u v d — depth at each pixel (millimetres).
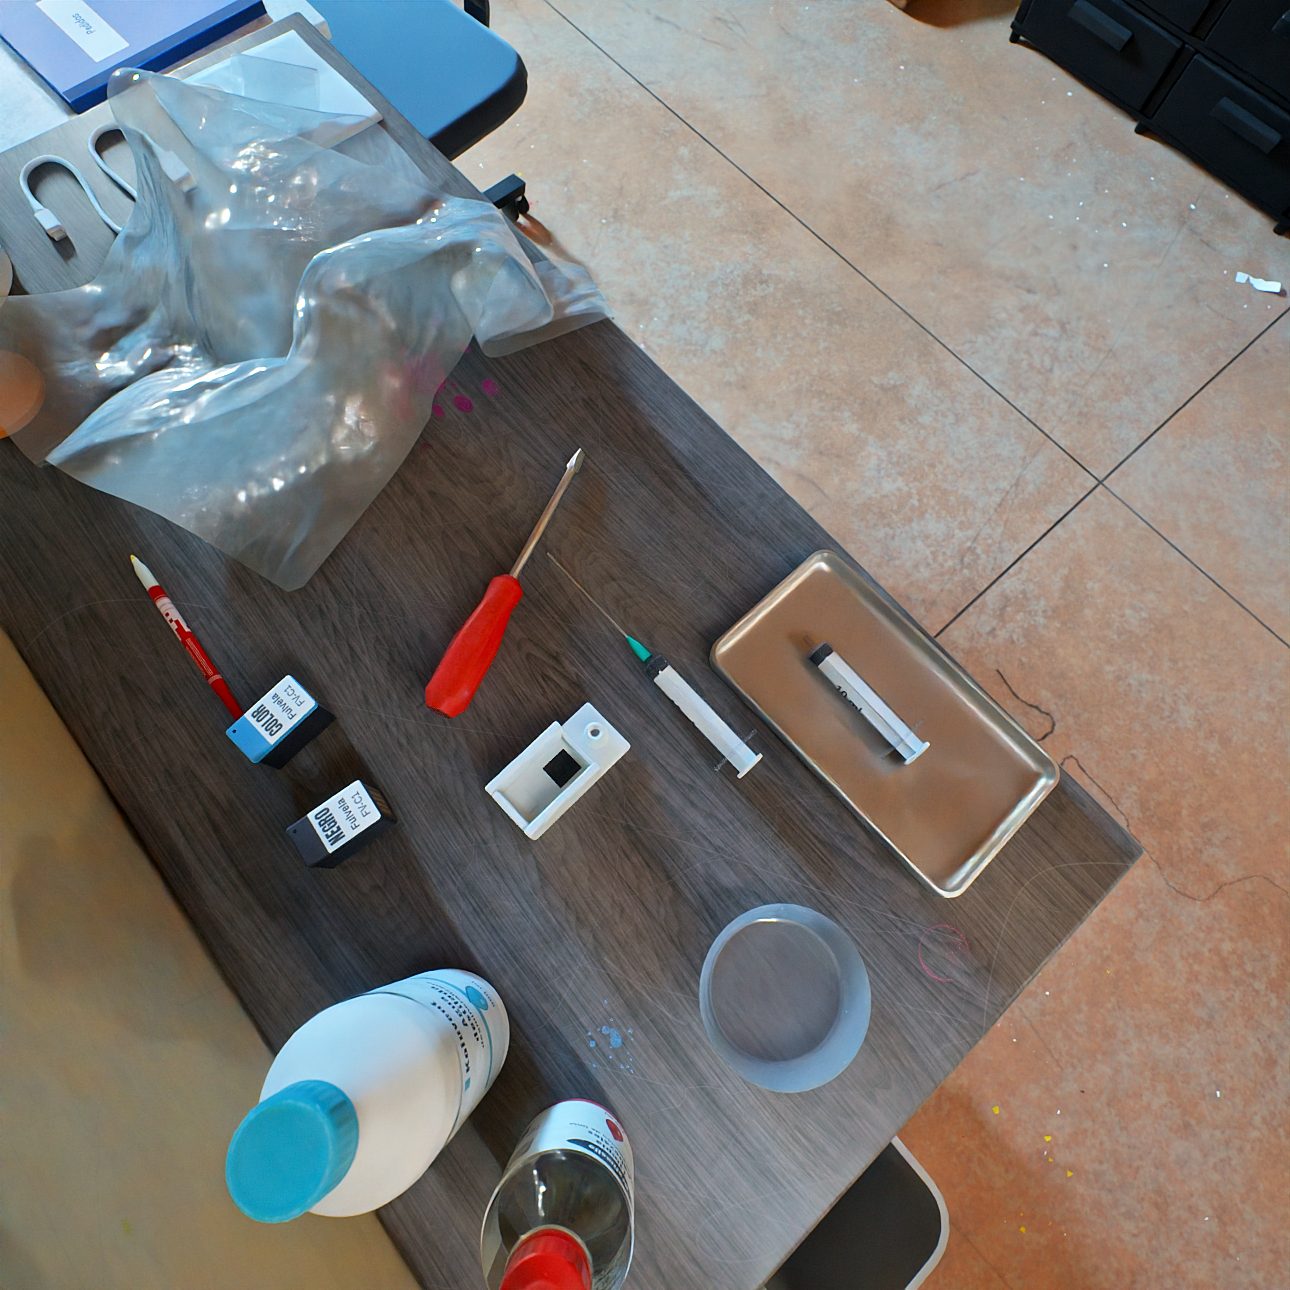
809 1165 387
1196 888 1267
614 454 518
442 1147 281
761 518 507
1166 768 1331
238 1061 370
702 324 1607
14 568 477
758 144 1783
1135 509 1499
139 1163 277
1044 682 1375
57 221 560
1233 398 1594
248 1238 297
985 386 1581
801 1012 411
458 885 426
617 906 425
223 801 436
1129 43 1721
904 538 1460
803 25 1922
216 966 412
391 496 503
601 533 499
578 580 488
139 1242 255
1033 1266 1088
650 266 1653
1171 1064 1179
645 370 542
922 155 1790
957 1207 1108
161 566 481
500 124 1189
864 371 1582
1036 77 1889
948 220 1727
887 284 1660
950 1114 1147
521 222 1682
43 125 690
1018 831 446
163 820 431
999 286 1670
